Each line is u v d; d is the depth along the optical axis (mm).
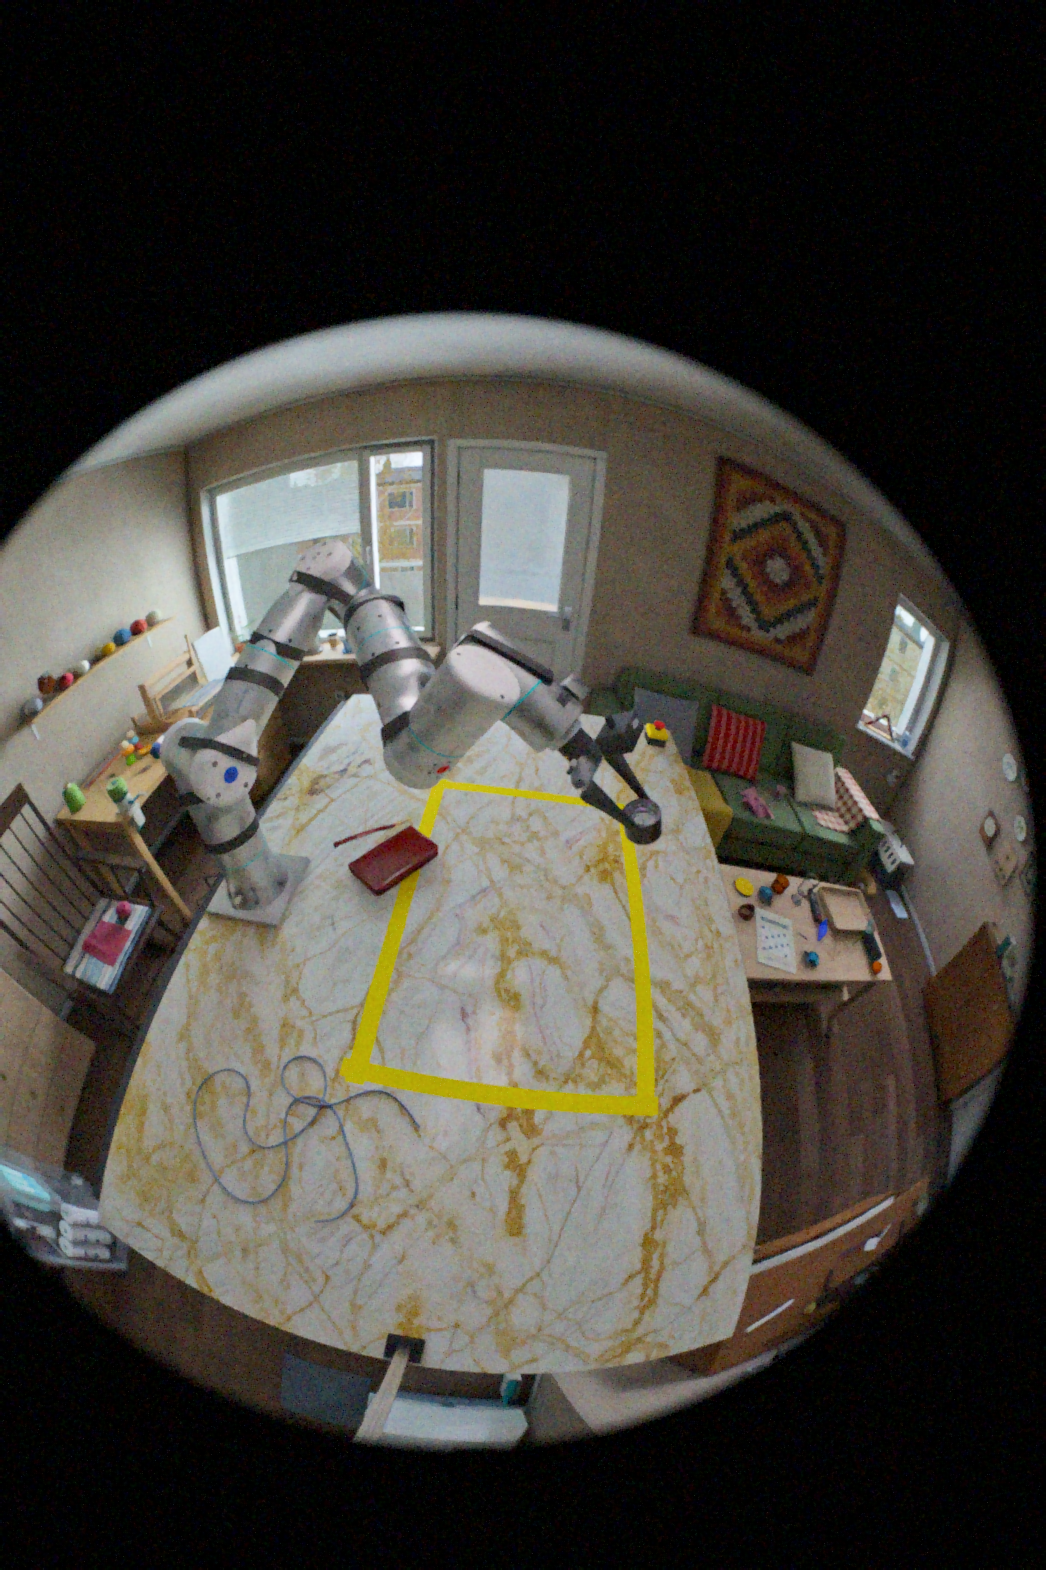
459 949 855
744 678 2006
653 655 2069
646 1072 684
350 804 1136
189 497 1380
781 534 1192
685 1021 745
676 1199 521
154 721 1701
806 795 1924
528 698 527
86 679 1348
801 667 1779
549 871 991
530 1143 611
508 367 728
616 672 2208
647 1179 553
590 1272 449
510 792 1175
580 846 1046
